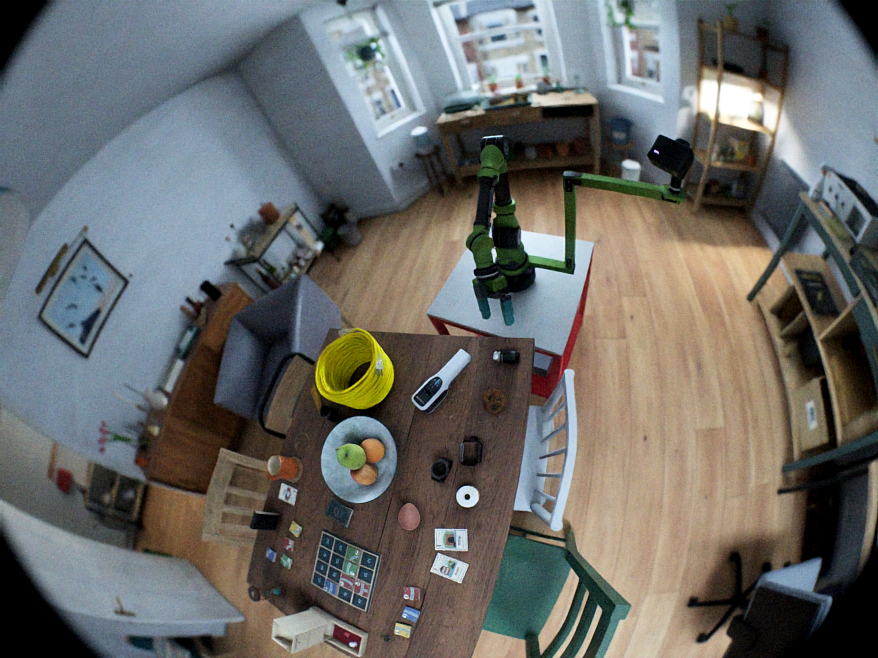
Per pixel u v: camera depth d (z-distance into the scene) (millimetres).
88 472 969
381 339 1038
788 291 794
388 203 2964
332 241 2937
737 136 1211
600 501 978
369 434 785
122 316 1111
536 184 2583
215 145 1705
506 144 722
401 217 2937
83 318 801
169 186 1389
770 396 814
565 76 2000
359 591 483
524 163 2473
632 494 935
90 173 719
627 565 717
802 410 559
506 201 834
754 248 1331
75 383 684
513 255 957
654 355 1299
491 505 591
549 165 2421
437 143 2894
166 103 1133
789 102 545
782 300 859
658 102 1451
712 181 1584
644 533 786
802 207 560
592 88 2010
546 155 2393
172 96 1149
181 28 487
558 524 420
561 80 1964
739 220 1519
